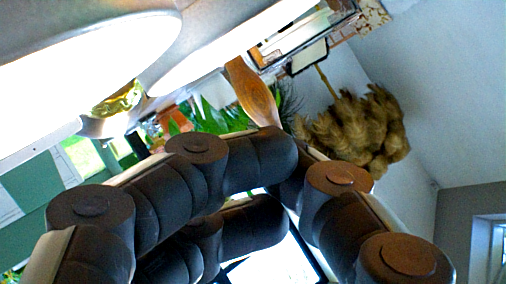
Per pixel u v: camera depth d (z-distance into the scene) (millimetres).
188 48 272
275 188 176
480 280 5754
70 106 210
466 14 4984
